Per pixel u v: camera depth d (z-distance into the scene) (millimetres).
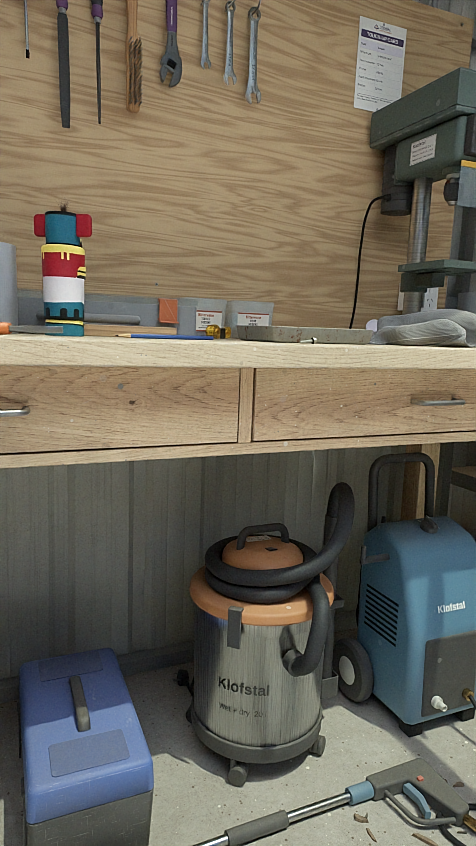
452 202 1410
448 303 1826
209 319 1376
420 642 1344
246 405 991
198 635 1261
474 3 1738
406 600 1354
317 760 1302
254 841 1097
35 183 1293
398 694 1389
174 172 1411
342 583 1885
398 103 1472
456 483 1872
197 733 1284
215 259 1486
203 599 1213
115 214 1371
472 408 1194
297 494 1765
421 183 1488
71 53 1284
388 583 1405
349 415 1075
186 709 1455
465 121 1324
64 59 1247
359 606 1523
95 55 1303
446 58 1667
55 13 1261
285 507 1752
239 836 1078
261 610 1169
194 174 1431
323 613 1130
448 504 1951
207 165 1440
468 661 1408
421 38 1625
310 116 1529
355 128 1587
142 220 1398
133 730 1106
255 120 1471
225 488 1661
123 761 1029
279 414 1015
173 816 1144
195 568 1662
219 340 1033
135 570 1605
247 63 1441
